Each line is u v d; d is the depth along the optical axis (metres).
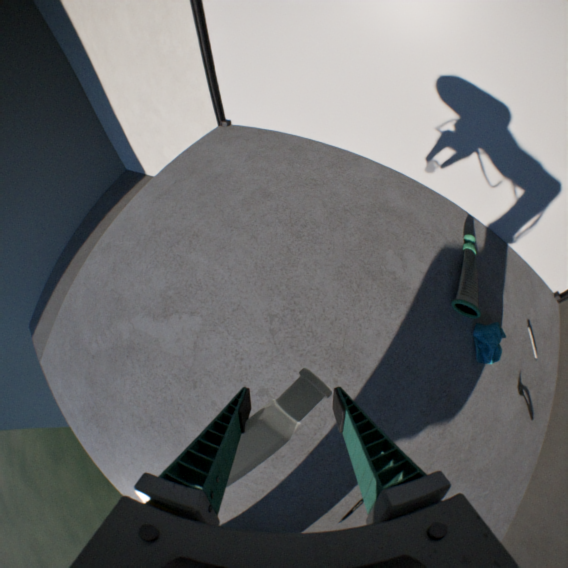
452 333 0.422
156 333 0.441
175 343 0.433
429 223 0.545
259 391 0.395
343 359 0.416
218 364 0.417
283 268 0.497
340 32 0.281
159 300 0.473
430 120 0.407
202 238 0.537
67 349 0.410
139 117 1.023
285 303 0.465
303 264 0.499
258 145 0.698
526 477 0.183
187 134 1.069
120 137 1.352
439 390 0.373
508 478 0.208
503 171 0.358
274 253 0.512
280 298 0.469
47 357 0.388
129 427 0.343
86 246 1.496
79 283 0.502
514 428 0.280
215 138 0.745
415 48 0.234
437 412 0.353
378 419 0.362
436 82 0.291
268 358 0.421
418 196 0.588
